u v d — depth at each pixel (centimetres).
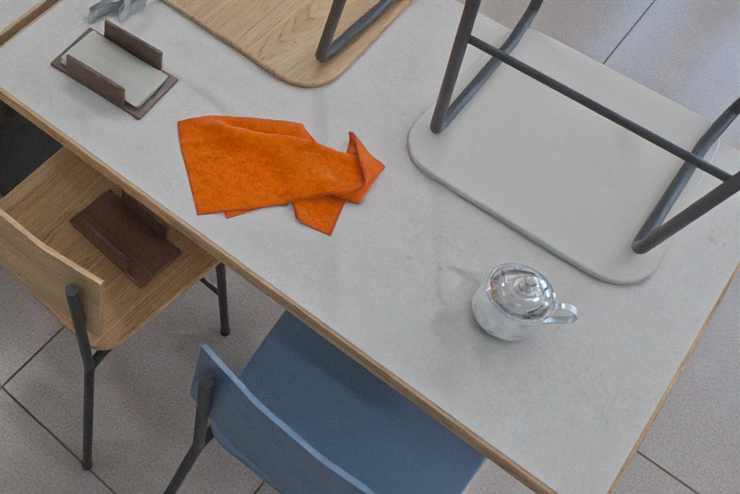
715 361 201.3
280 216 136.4
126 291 161.7
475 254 132.4
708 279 129.7
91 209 170.9
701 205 113.4
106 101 149.4
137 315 159.0
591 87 148.7
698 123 144.3
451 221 135.6
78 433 193.1
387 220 135.8
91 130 146.0
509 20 261.3
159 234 167.2
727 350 202.7
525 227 133.5
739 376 199.2
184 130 145.2
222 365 118.1
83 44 154.6
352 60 152.8
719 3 264.5
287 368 153.2
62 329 207.2
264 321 207.7
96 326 136.6
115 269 164.3
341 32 156.2
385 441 145.9
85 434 175.6
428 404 119.7
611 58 252.7
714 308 127.3
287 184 138.2
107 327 157.8
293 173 138.7
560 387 120.7
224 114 147.6
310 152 140.1
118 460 189.8
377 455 144.7
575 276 130.2
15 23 159.9
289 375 152.5
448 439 146.0
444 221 135.6
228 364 201.8
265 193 138.2
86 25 159.3
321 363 153.6
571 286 129.3
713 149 141.4
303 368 153.2
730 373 199.7
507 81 149.6
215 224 135.7
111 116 147.6
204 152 142.8
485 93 148.2
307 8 159.6
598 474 114.1
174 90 150.6
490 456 117.1
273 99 149.4
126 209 170.8
